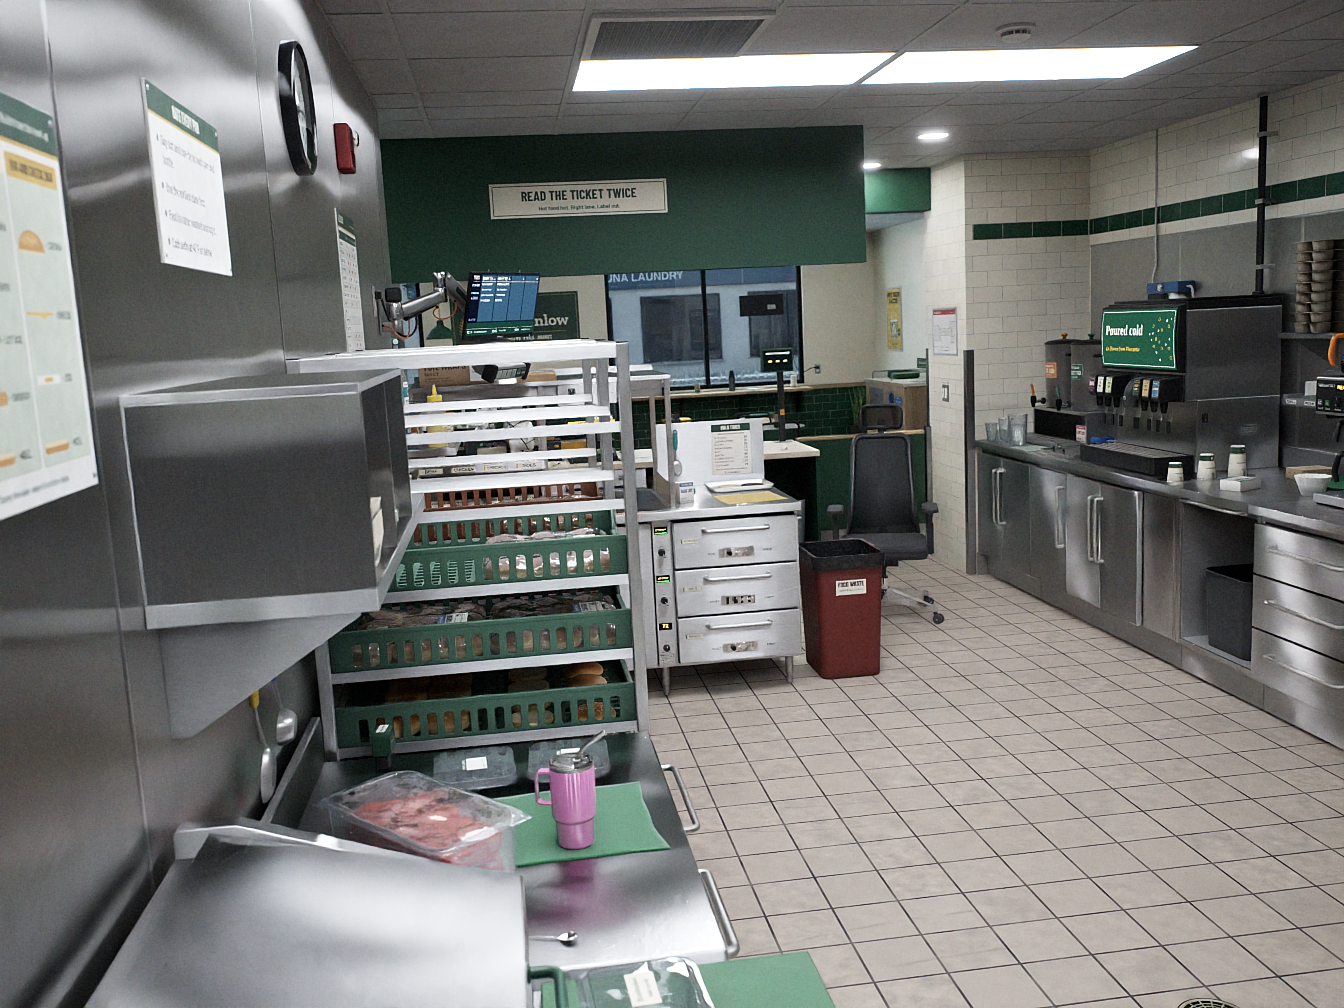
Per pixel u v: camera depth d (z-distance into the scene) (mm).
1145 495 5791
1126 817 4086
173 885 1390
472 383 5403
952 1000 3059
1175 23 4209
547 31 3867
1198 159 6443
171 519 1456
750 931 3455
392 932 1315
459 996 1217
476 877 1487
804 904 3597
